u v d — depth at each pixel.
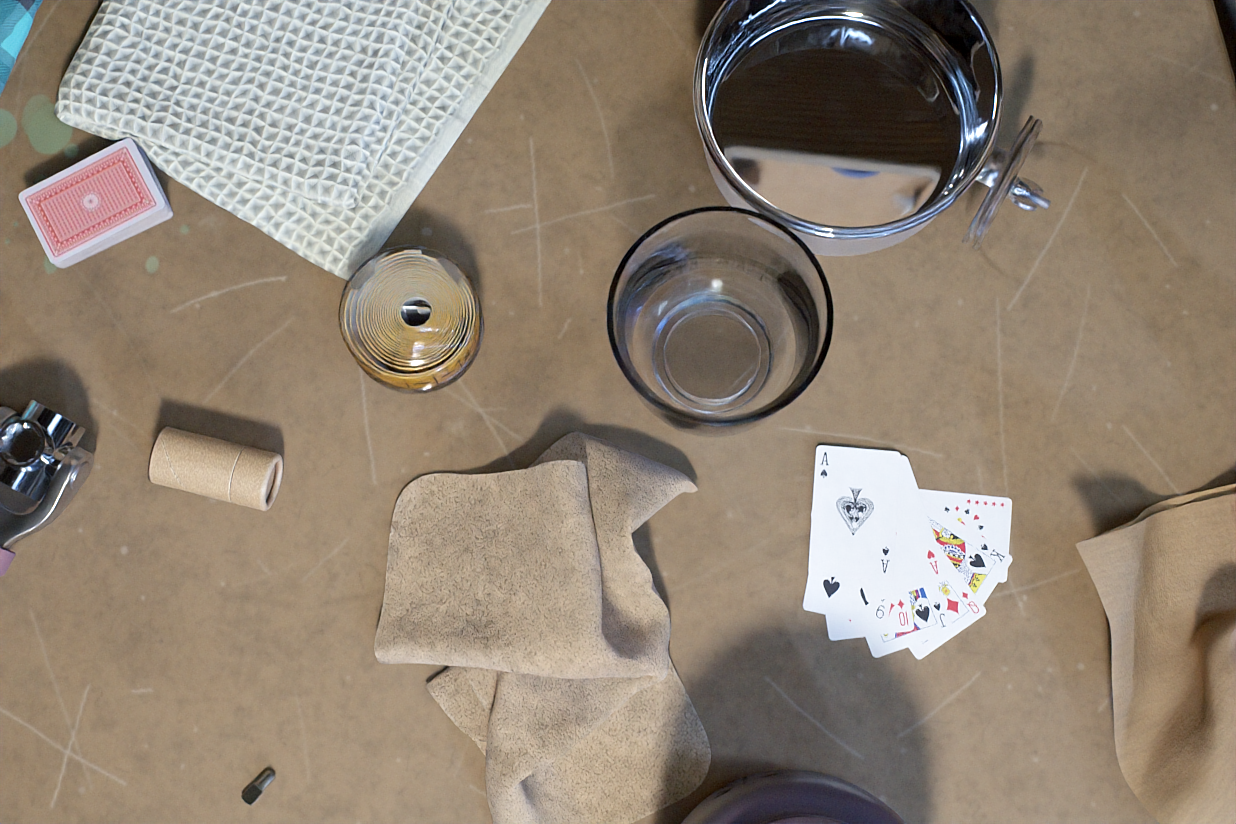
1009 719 0.785
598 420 0.816
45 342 0.830
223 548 0.809
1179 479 0.804
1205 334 0.816
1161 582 0.789
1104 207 0.829
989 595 0.796
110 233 0.823
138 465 0.818
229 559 0.808
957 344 0.818
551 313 0.826
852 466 0.807
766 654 0.794
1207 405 0.810
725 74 0.844
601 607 0.760
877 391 0.815
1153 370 0.814
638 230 0.833
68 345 0.829
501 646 0.763
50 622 0.805
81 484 0.801
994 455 0.808
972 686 0.789
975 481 0.806
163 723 0.795
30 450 0.784
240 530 0.811
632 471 0.785
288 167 0.822
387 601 0.796
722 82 0.843
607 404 0.817
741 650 0.794
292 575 0.806
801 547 0.802
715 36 0.792
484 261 0.832
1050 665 0.789
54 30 0.860
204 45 0.836
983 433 0.810
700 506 0.807
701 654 0.794
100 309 0.832
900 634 0.792
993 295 0.822
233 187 0.830
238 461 0.790
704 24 0.852
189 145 0.825
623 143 0.841
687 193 0.836
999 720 0.785
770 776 0.707
